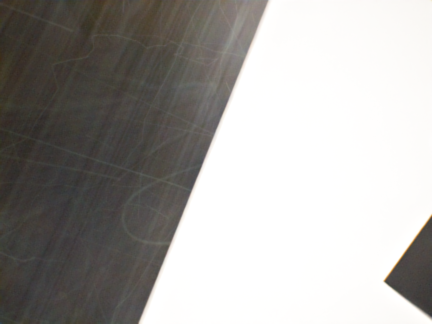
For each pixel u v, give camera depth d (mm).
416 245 80
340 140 189
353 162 183
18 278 352
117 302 377
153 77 404
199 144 415
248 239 191
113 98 390
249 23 444
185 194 406
